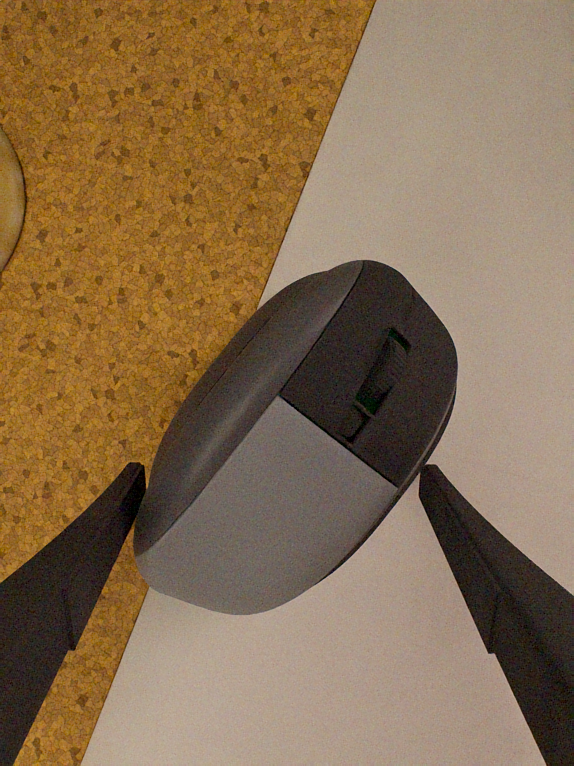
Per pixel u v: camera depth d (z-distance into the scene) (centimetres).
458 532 11.9
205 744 18.9
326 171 19.0
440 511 13.3
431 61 18.9
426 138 18.9
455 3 18.9
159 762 18.9
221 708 18.9
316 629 18.8
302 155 18.7
